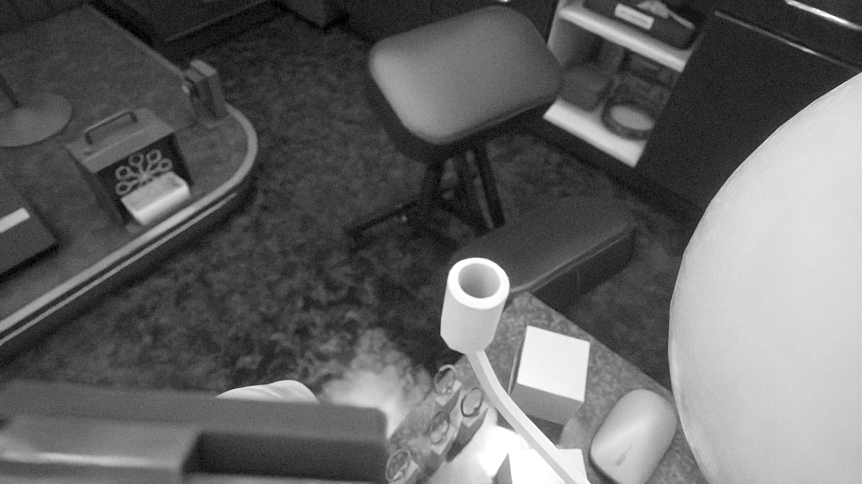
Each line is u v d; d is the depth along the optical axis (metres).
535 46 1.153
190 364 1.343
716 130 1.473
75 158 1.316
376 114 1.092
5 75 1.799
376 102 1.064
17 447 0.064
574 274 1.062
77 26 2.001
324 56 2.195
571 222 1.160
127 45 1.949
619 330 1.487
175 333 1.393
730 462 0.199
